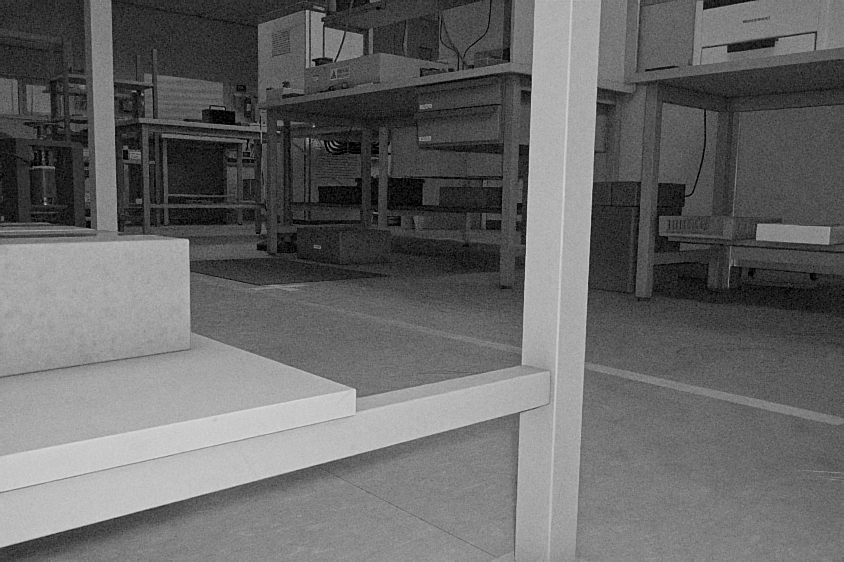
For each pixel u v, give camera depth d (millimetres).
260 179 6041
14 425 406
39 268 518
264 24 5988
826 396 1316
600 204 2768
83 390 479
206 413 435
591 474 921
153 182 7284
